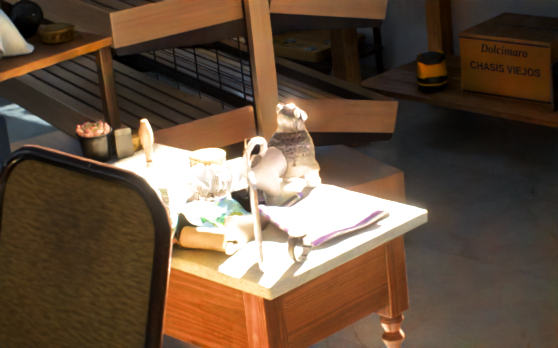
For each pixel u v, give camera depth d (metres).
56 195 2.664
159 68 5.162
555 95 5.168
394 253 2.986
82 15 4.332
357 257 2.918
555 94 5.167
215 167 3.180
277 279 2.758
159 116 4.604
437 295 4.440
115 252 2.556
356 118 4.634
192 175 3.190
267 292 2.734
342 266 2.893
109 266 2.568
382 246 2.962
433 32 5.948
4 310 2.776
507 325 4.217
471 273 4.557
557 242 4.705
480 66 5.376
